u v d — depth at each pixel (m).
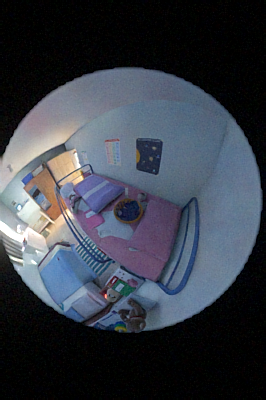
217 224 0.187
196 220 0.377
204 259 0.152
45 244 1.112
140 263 0.420
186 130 0.283
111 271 1.104
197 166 0.428
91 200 0.834
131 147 0.705
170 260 0.469
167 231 0.503
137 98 0.195
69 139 1.164
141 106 0.286
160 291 0.212
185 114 0.176
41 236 1.163
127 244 0.495
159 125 0.381
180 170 0.572
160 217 0.595
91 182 1.124
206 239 0.226
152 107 0.260
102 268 1.146
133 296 0.186
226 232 0.103
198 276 0.105
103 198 0.735
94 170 1.484
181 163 0.521
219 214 0.195
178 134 0.353
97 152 1.041
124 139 0.666
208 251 0.160
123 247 0.520
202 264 0.141
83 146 1.105
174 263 0.381
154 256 0.418
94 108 0.283
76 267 0.844
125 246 0.526
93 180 1.163
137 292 0.387
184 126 0.267
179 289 0.108
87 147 1.070
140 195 0.726
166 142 0.472
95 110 0.329
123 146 0.744
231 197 0.119
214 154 0.239
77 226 1.903
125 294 0.374
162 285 0.225
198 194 0.555
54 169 1.464
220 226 0.158
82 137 0.925
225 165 0.155
